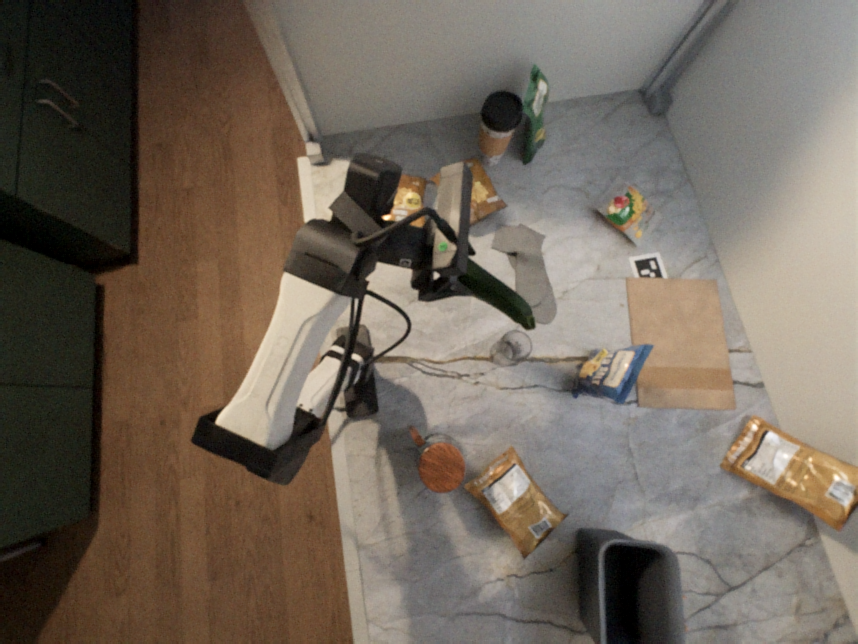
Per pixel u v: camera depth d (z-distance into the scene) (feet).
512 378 2.597
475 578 2.331
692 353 2.619
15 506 3.547
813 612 2.295
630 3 2.357
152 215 5.391
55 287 4.305
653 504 2.425
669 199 2.894
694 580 2.331
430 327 2.674
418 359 2.624
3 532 3.417
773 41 2.175
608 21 2.453
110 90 5.085
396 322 2.681
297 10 2.060
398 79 2.611
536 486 2.371
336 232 1.232
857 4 1.790
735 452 2.460
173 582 4.383
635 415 2.545
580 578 2.283
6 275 3.789
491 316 2.692
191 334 5.017
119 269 5.214
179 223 5.365
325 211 2.868
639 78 2.996
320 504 4.567
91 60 4.820
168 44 6.038
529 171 2.945
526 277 2.736
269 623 4.295
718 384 2.570
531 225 2.846
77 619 4.301
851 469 2.053
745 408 2.556
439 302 2.714
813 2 1.958
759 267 2.483
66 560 4.431
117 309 5.090
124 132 5.234
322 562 4.430
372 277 2.754
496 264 2.778
